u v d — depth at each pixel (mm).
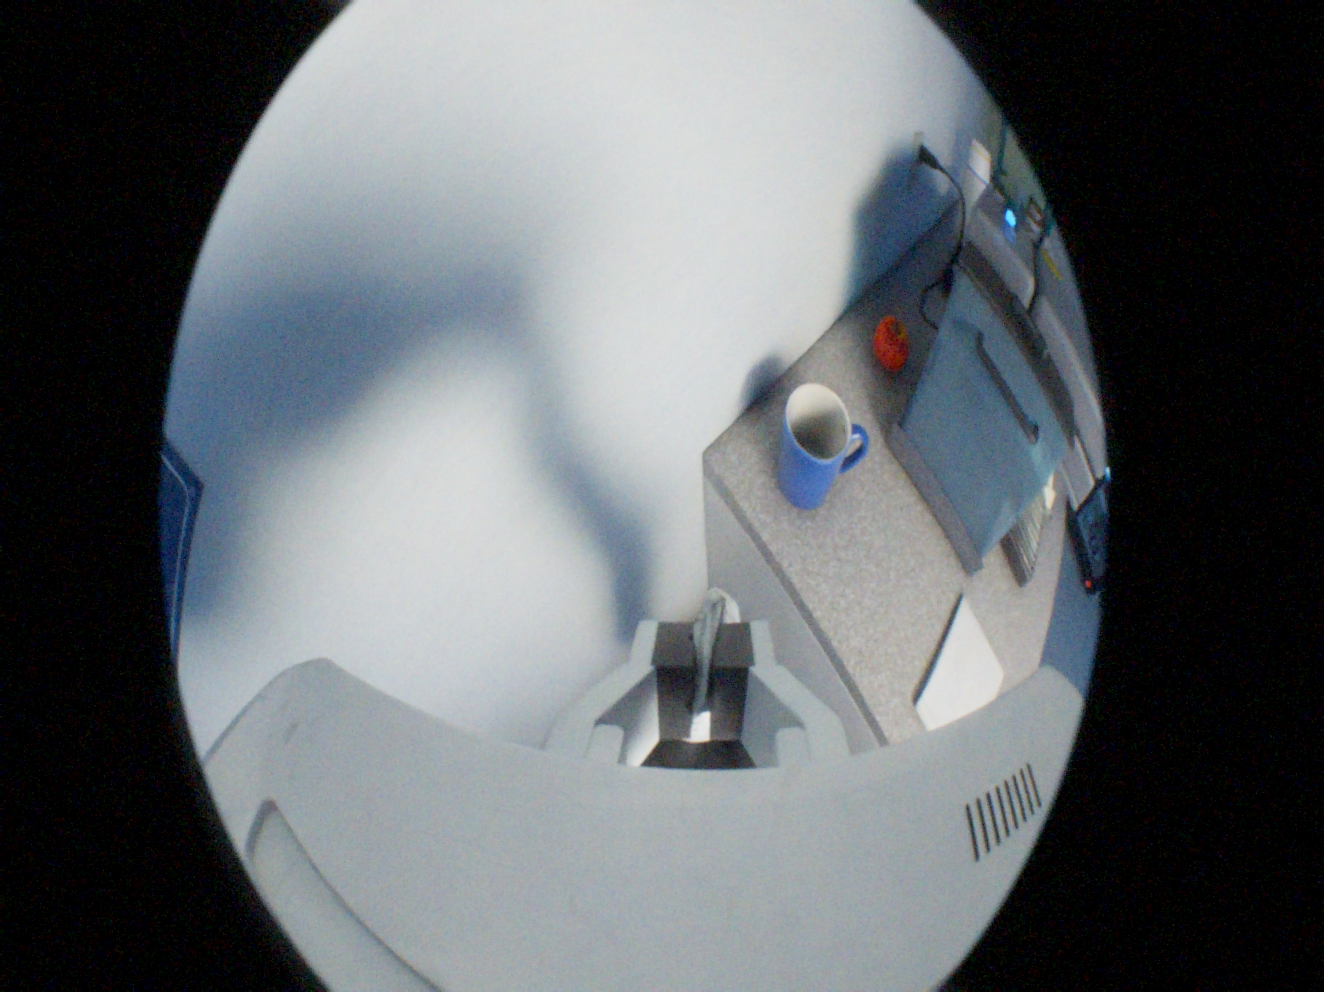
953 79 218
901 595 367
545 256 211
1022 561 277
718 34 150
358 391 174
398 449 218
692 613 972
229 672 143
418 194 135
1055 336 116
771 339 434
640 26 131
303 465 163
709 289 318
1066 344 100
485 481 290
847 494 426
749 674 76
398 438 213
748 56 171
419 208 141
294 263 99
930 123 309
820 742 54
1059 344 113
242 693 165
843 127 258
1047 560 276
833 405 377
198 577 93
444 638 370
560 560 429
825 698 470
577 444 336
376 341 167
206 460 85
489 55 106
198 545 90
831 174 301
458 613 362
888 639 355
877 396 460
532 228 193
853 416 458
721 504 514
